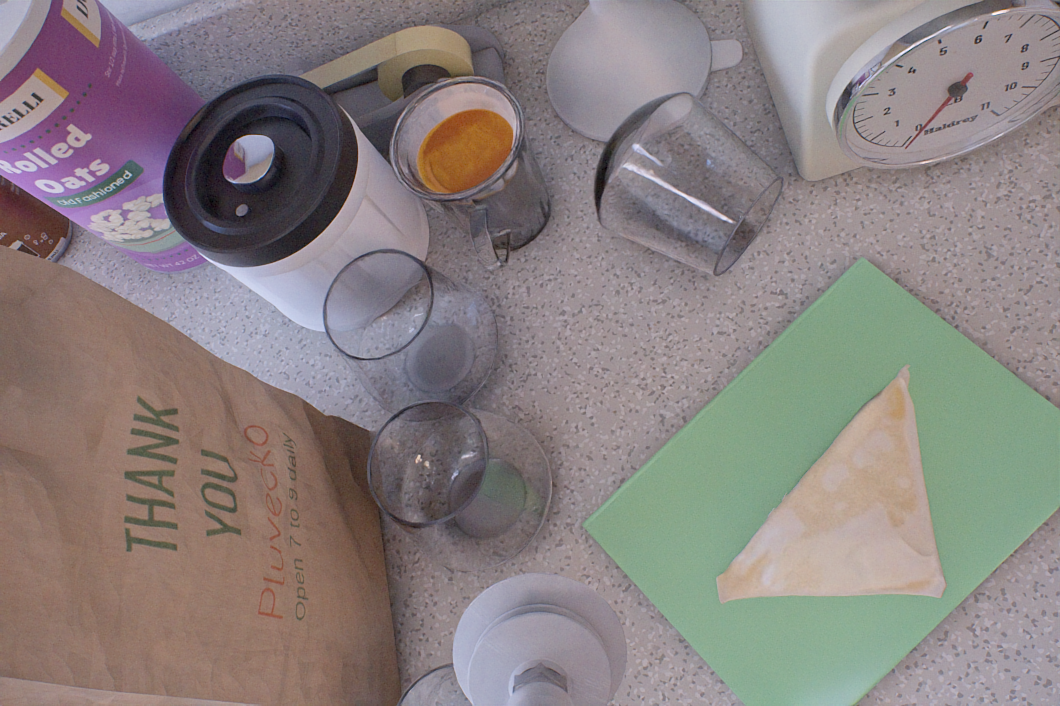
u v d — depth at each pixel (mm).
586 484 619
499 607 261
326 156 605
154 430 443
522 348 663
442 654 609
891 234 616
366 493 633
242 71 789
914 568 537
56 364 414
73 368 422
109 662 396
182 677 431
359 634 557
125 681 401
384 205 648
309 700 509
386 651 598
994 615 530
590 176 691
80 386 420
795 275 625
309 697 510
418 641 616
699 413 603
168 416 452
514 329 669
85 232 810
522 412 647
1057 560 530
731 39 695
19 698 375
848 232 624
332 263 631
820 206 635
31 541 378
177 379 472
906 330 584
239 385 536
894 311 590
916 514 545
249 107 633
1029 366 567
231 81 798
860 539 538
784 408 589
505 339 668
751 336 620
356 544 586
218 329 740
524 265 683
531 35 747
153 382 452
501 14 762
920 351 578
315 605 516
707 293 638
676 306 641
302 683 506
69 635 383
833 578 544
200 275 761
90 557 399
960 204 610
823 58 524
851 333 593
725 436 594
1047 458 539
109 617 399
